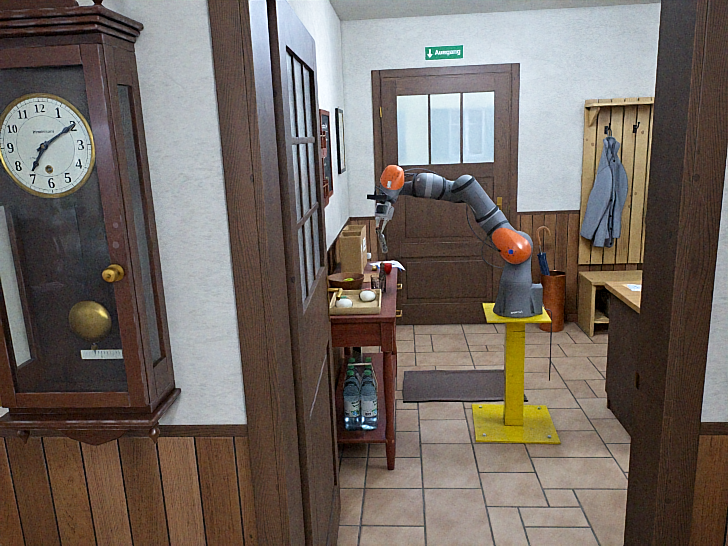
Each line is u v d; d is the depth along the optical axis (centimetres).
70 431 136.2
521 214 496.5
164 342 136.8
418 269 511.5
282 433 142.2
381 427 308.2
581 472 290.6
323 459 211.6
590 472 290.2
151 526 151.8
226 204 131.8
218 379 141.7
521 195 493.7
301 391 161.6
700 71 117.5
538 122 479.4
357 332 284.4
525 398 370.6
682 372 131.9
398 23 469.3
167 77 126.3
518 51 468.1
